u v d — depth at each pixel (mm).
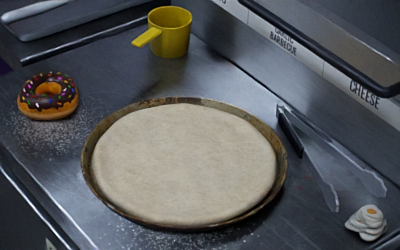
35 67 1556
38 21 1667
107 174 1321
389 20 1315
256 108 1485
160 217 1252
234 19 1540
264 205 1275
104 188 1296
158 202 1281
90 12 1656
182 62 1583
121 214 1252
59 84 1466
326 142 1385
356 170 1341
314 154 1397
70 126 1431
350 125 1388
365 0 1355
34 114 1420
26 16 1623
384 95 1235
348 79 1354
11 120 1438
